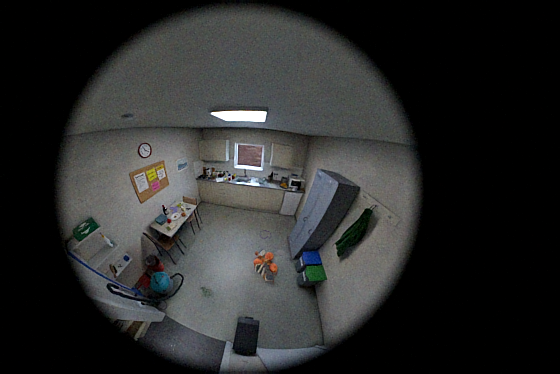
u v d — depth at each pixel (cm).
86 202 50.1
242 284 135.7
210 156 294.6
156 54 12.6
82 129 31.4
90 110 20.0
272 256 171.4
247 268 163.1
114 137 73.9
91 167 53.7
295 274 144.0
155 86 29.0
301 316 78.5
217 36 11.6
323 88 27.1
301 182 259.6
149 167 141.2
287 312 88.4
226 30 10.0
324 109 48.3
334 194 96.9
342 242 85.2
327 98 33.8
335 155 135.7
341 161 120.9
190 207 207.2
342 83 18.9
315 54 12.6
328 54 10.8
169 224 158.2
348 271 69.5
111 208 81.5
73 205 36.0
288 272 149.8
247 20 7.4
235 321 82.7
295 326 67.9
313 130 139.4
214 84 38.6
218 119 146.7
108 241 65.8
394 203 38.3
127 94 25.8
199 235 226.4
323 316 65.7
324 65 15.1
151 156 142.2
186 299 102.5
